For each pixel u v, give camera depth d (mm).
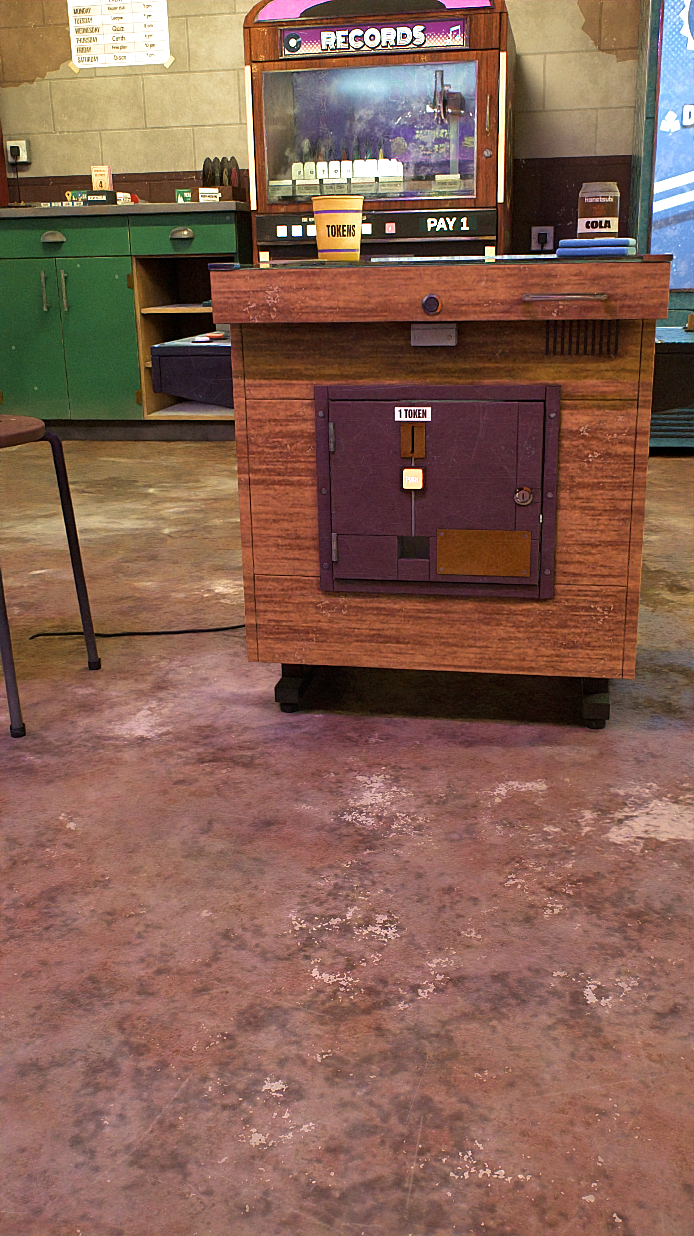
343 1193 857
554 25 4196
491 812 1440
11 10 4539
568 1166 878
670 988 1088
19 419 1806
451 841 1371
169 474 3783
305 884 1284
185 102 4525
